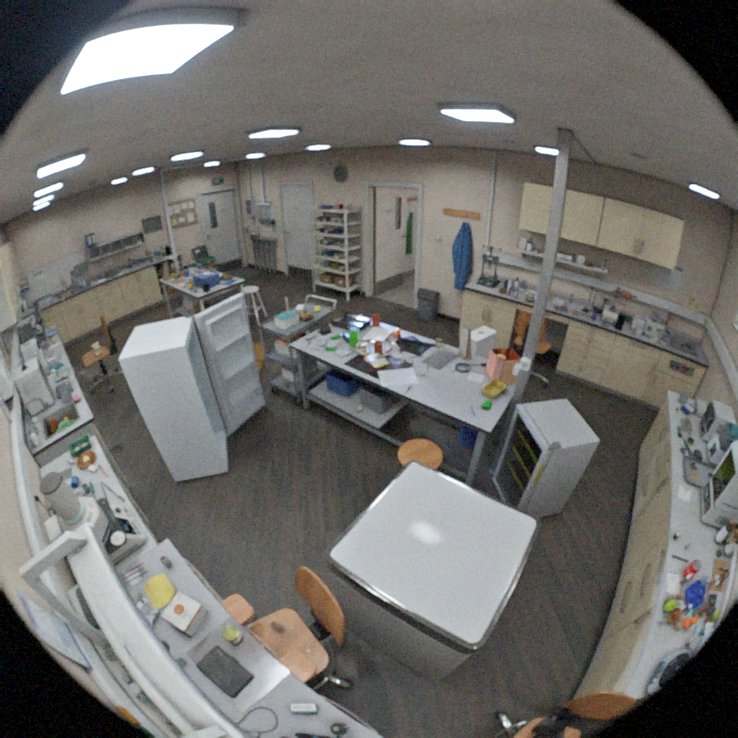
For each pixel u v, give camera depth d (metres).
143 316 5.994
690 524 1.387
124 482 2.494
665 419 2.386
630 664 0.897
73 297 4.835
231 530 2.414
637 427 3.297
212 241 7.546
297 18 0.429
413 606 1.132
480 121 1.756
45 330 3.563
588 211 3.364
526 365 2.294
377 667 1.593
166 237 6.509
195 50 0.431
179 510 2.521
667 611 0.970
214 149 3.161
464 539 1.382
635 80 0.473
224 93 0.935
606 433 3.261
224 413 3.177
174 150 2.474
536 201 3.703
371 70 0.831
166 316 5.937
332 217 6.184
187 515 2.489
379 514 1.510
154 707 0.613
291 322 3.452
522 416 2.321
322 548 2.332
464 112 1.331
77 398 2.274
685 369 3.031
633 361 3.456
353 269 6.264
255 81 0.851
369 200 5.547
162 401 2.346
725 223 2.444
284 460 3.077
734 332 2.228
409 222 6.865
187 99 0.902
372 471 2.982
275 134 2.228
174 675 0.479
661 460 2.121
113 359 4.609
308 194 6.283
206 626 1.136
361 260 6.212
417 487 1.641
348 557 1.321
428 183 4.779
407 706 1.362
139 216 5.835
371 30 0.515
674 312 3.324
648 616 1.089
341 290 6.289
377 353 3.084
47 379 2.339
